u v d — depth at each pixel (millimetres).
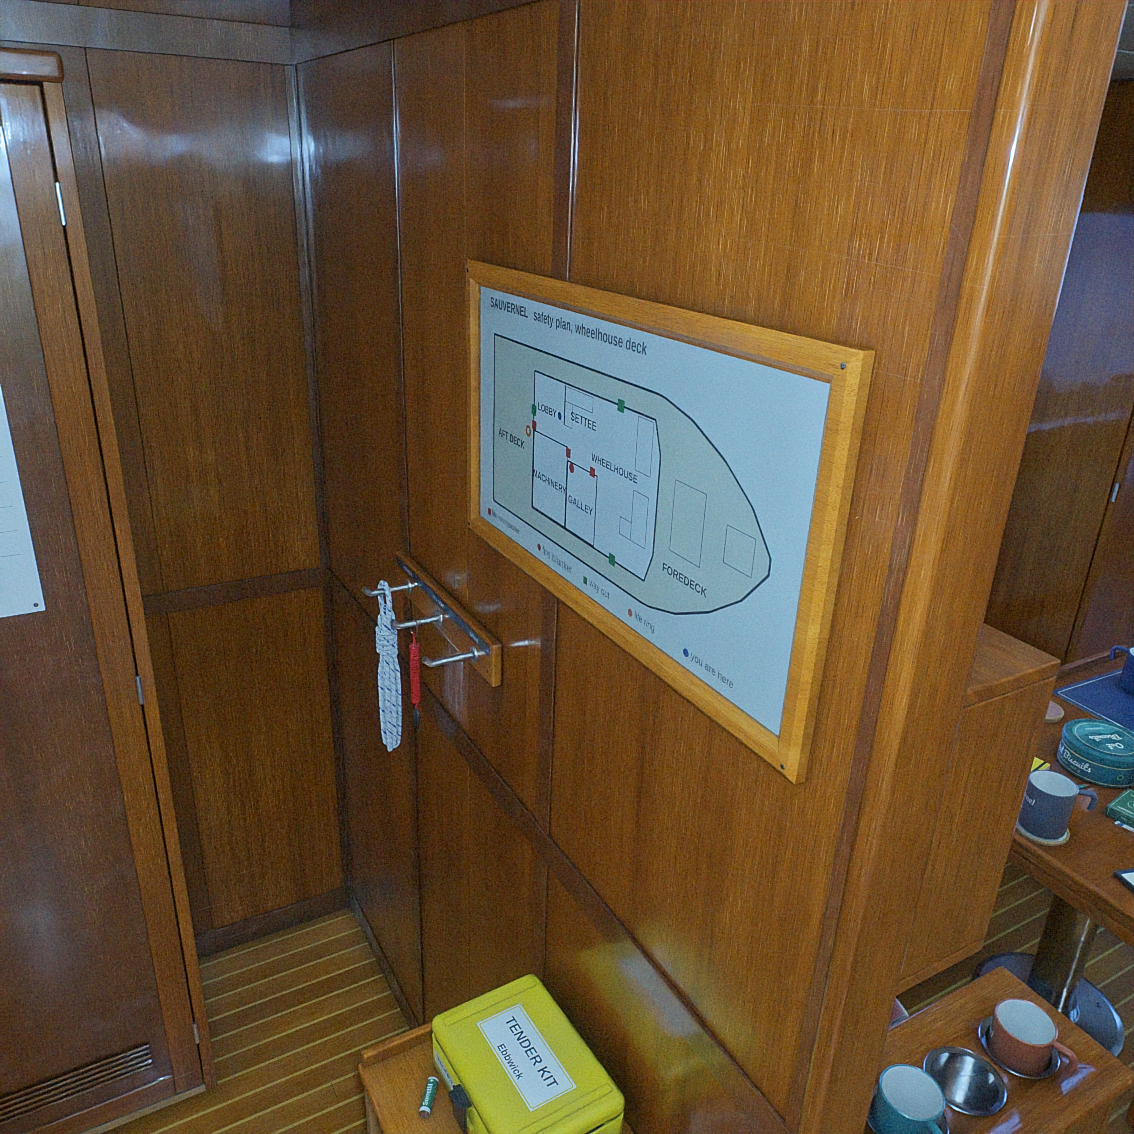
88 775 1502
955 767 792
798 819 797
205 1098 1924
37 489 1317
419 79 1219
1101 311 2585
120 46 1541
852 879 738
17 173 1172
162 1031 1748
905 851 737
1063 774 1839
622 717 1031
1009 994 1416
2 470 1284
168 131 1622
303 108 1671
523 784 1305
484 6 1027
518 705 1275
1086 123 543
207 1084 1838
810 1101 834
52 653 1406
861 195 631
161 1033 1749
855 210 637
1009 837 888
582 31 882
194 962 1722
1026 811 1656
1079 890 1525
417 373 1399
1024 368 595
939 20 559
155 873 1617
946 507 608
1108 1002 2225
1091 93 536
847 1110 852
